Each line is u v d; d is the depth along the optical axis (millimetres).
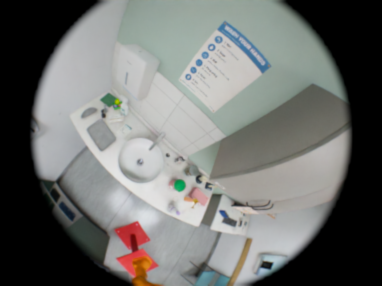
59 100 301
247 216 1387
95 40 289
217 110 562
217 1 170
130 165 715
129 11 256
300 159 168
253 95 413
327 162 107
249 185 347
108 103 796
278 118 332
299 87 256
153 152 878
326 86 145
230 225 1090
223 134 644
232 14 200
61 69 189
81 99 549
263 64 297
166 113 751
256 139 385
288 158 199
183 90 571
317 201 190
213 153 824
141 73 446
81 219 425
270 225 946
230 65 372
